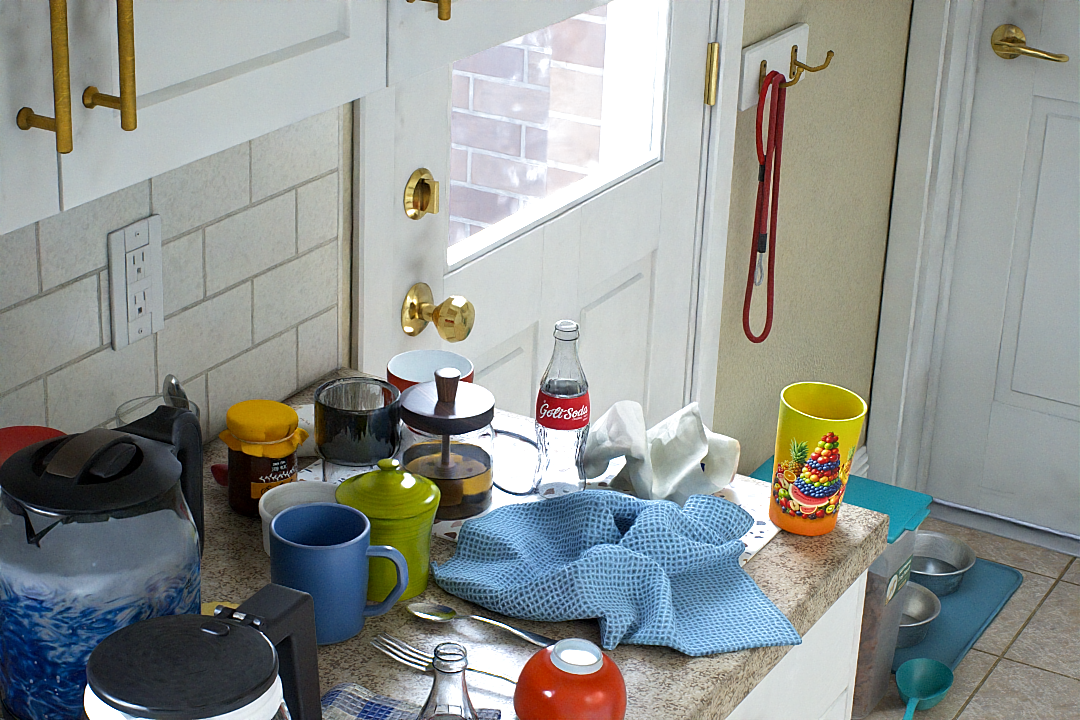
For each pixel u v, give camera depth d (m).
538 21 1.863
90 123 1.370
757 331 3.401
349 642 1.774
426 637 1.786
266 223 2.125
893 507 3.319
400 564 1.755
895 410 3.962
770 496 2.004
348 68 1.618
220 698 1.258
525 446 2.139
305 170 2.164
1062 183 3.806
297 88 1.565
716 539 1.908
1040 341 3.924
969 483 4.087
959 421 4.056
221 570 1.880
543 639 1.785
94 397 1.946
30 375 1.861
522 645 1.780
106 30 1.363
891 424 3.975
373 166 2.260
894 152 3.798
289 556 1.732
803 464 1.951
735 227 3.223
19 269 1.817
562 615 1.787
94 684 1.270
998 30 3.765
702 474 1.977
